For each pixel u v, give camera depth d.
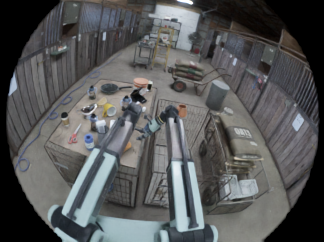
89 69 3.633
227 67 5.286
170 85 3.777
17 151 1.164
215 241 0.282
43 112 1.892
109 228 0.381
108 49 4.483
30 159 1.247
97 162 0.369
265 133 2.765
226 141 1.516
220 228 1.184
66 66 2.418
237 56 4.351
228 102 3.792
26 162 1.177
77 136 0.914
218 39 6.106
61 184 1.220
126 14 5.052
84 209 0.281
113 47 5.074
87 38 2.865
